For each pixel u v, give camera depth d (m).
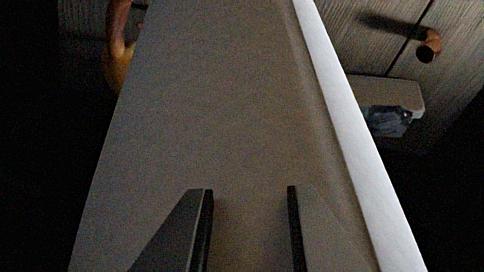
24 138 2.039
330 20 0.539
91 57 0.585
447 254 2.656
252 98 0.149
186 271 0.082
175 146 0.133
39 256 2.301
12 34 1.427
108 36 0.427
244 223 0.106
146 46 0.211
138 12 0.535
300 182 0.120
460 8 0.525
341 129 0.153
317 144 0.137
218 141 0.131
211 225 0.105
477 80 0.605
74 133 2.004
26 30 1.466
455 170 2.164
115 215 0.122
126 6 0.446
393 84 0.596
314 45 0.205
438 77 0.602
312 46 0.201
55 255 2.144
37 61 1.444
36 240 2.361
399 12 0.530
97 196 0.139
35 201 1.956
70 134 2.008
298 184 0.110
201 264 0.087
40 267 2.259
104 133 2.000
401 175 2.195
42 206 2.137
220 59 0.170
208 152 0.128
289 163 0.125
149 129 0.147
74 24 0.548
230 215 0.108
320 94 0.165
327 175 0.127
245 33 0.188
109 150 0.158
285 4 0.229
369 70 0.594
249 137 0.132
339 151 0.140
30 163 2.101
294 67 0.174
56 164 2.172
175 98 0.155
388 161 2.118
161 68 0.179
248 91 0.152
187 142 0.133
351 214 0.118
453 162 2.120
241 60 0.169
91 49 0.575
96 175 0.156
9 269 2.185
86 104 1.871
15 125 1.510
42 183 2.142
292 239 0.092
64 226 2.086
